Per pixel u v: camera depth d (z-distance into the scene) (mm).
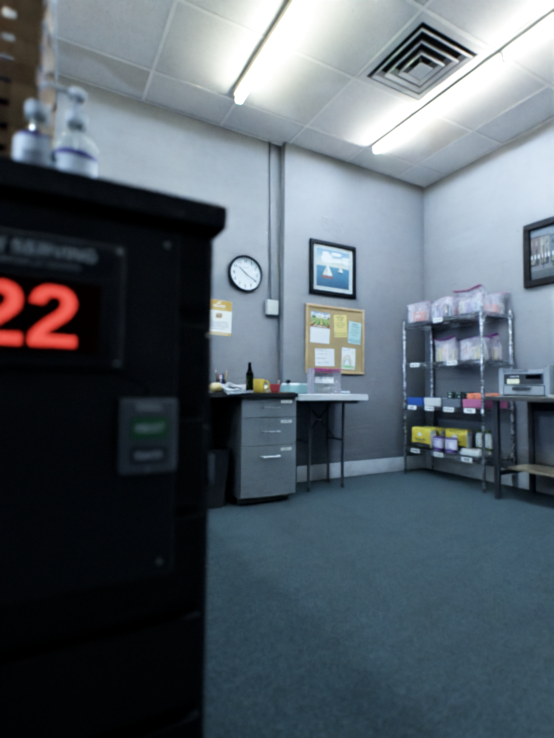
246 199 3543
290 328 3612
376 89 3016
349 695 1083
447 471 4060
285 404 2971
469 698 1077
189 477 668
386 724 990
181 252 678
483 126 3433
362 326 3964
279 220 3687
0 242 520
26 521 551
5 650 564
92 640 597
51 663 568
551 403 3169
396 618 1451
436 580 1745
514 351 3529
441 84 2957
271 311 3554
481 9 2379
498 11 2391
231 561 1916
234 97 3119
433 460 4162
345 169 3971
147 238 641
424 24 2535
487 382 3736
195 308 685
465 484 3542
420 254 4396
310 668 1187
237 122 3411
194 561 666
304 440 3312
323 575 1781
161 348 644
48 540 562
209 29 2527
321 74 2880
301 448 3613
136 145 3131
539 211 3387
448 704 1055
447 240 4168
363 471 3905
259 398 2877
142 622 647
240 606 1521
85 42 2634
